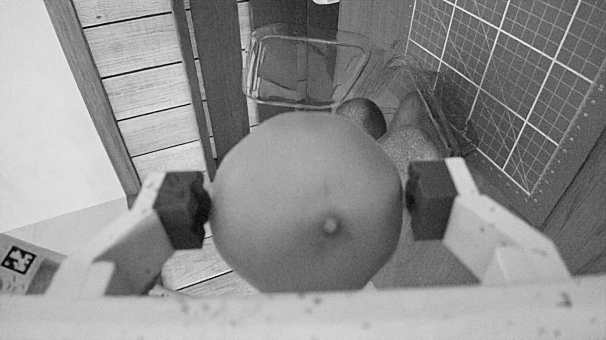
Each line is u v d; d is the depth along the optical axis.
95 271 0.081
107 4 0.746
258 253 0.094
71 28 0.729
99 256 0.084
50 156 0.905
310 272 0.096
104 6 0.746
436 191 0.096
